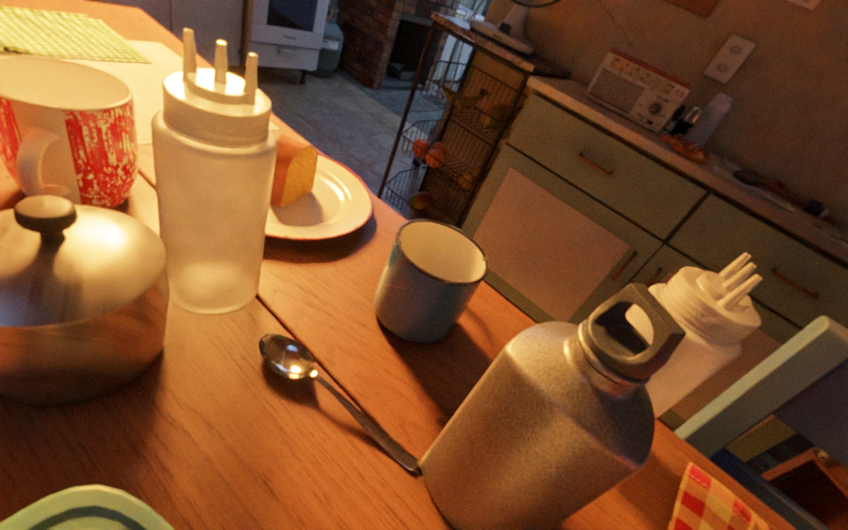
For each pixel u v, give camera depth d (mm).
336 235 388
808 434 385
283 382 271
